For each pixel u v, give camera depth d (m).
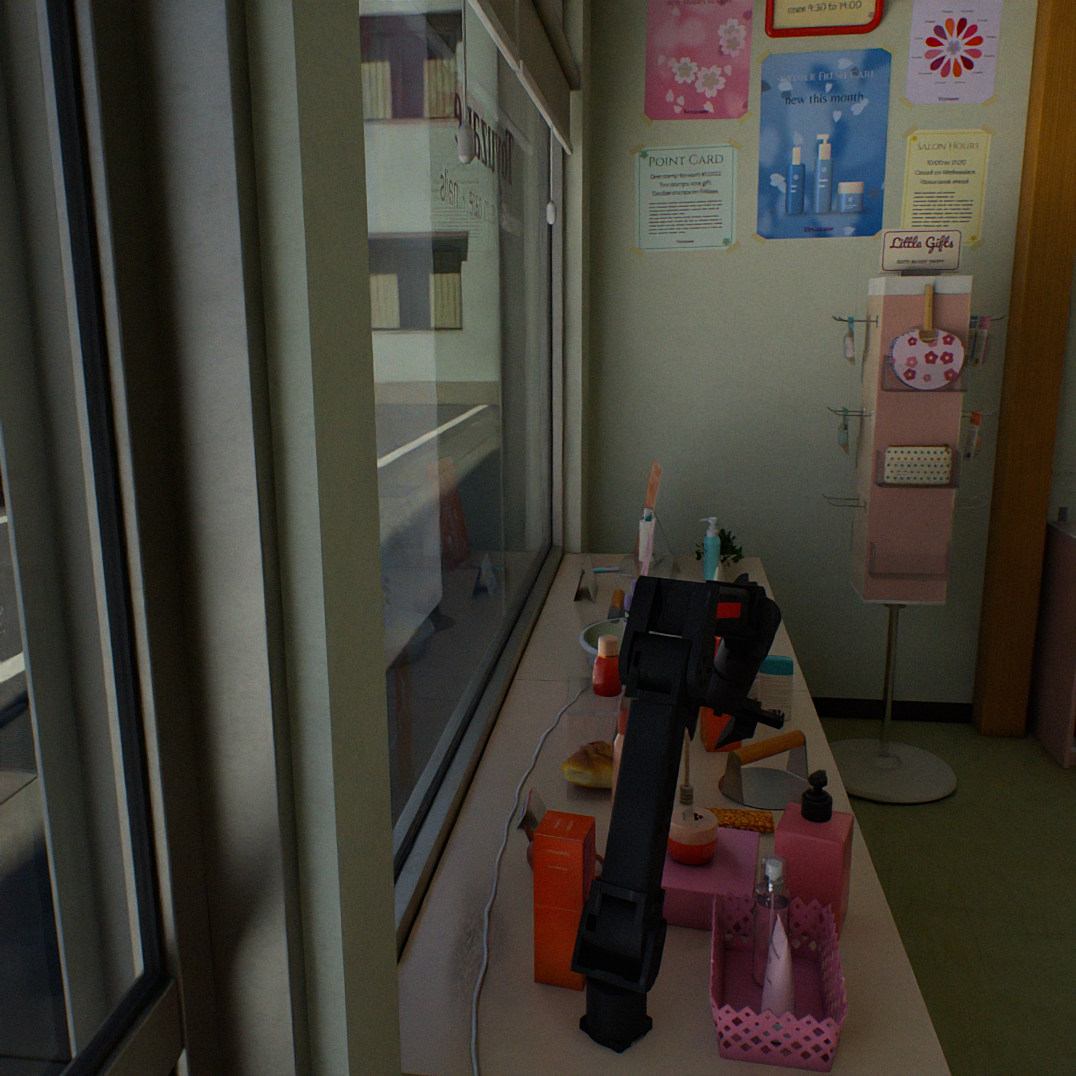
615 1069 0.987
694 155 3.051
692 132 3.040
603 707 1.878
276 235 0.673
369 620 0.840
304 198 0.669
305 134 0.668
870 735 3.218
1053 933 2.200
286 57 0.647
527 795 1.542
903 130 2.960
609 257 3.151
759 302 3.118
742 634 1.295
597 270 3.164
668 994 1.094
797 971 1.125
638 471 3.282
